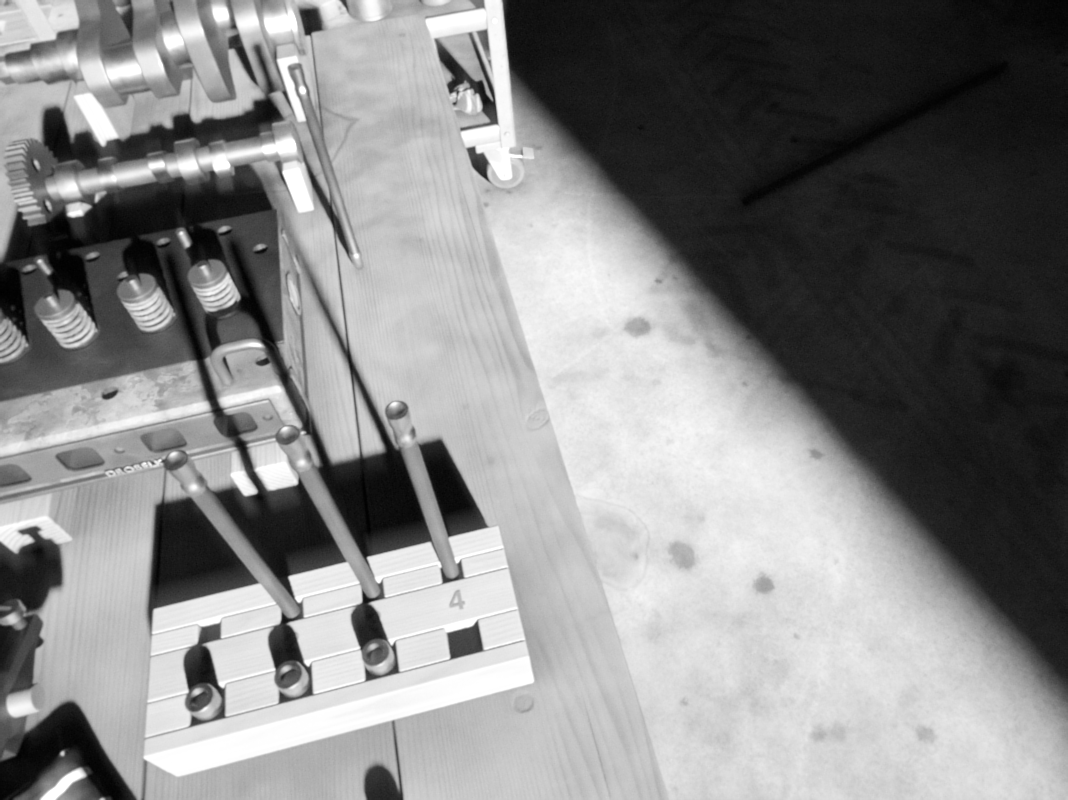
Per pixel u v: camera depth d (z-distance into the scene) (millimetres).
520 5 2695
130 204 821
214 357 518
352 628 475
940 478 1471
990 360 1634
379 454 607
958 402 1574
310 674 479
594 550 1425
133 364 556
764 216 1953
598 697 485
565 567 540
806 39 2447
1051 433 1517
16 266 630
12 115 943
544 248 1930
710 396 1622
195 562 559
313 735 472
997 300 1735
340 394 646
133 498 596
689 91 2311
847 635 1302
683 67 2392
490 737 475
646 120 2235
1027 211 1905
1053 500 1429
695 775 1186
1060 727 1196
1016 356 1636
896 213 1930
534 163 2143
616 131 2211
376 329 689
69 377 552
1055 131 2089
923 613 1317
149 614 537
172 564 560
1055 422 1531
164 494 601
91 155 881
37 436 523
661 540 1429
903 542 1397
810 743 1204
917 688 1244
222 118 911
